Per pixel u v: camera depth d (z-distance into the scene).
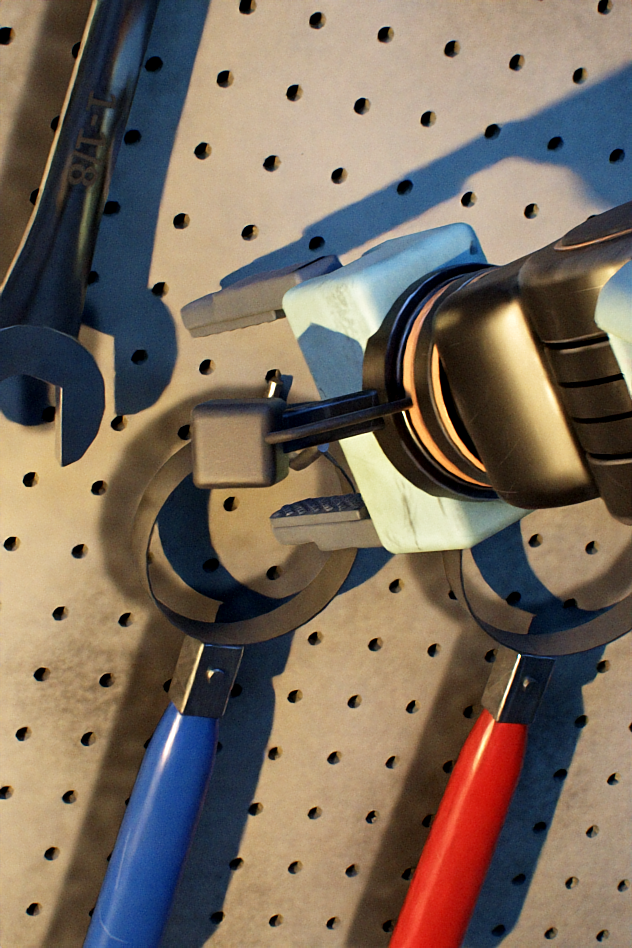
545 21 0.912
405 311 0.772
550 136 0.934
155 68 0.874
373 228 0.926
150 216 0.894
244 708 1.004
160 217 0.896
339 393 0.804
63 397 0.877
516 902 1.100
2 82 0.854
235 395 0.939
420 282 0.777
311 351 0.806
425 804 1.058
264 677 1.001
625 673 1.062
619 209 0.699
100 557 0.951
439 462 0.771
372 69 0.897
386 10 0.889
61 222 0.850
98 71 0.832
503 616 1.027
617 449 0.686
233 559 0.971
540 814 1.081
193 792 0.972
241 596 0.980
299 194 0.910
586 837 1.096
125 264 0.900
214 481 0.754
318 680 1.010
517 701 1.008
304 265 0.830
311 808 1.071
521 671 1.003
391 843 1.061
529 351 0.721
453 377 0.738
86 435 0.887
